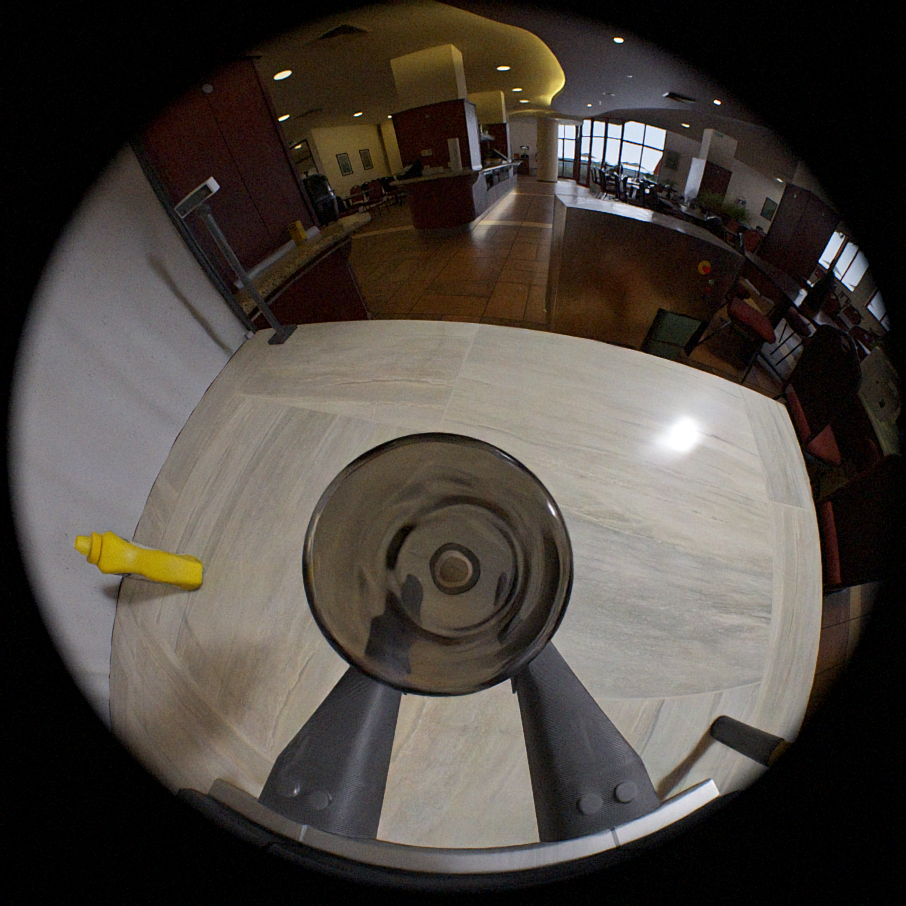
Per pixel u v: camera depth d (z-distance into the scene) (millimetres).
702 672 126
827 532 323
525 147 6347
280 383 403
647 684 139
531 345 361
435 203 2361
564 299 1212
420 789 110
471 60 1030
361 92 1562
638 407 287
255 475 311
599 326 1300
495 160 3351
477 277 2079
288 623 209
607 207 799
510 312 1735
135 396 281
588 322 1299
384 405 337
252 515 280
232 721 134
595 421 286
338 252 1019
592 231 841
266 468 314
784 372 1184
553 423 292
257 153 408
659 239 746
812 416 455
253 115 272
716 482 221
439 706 162
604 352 340
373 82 1328
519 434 290
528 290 1880
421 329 412
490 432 296
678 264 806
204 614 210
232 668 175
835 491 303
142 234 167
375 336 421
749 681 94
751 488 204
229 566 246
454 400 326
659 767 79
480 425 302
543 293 1840
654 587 187
